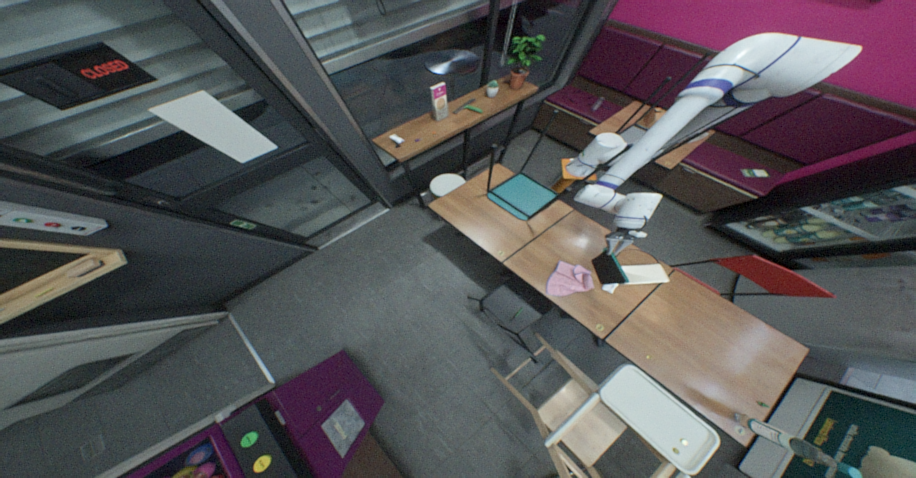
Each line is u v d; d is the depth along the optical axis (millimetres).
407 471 1252
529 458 1263
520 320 1182
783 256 1586
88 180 684
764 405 778
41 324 940
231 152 871
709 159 1621
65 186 657
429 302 1656
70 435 1360
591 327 909
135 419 1387
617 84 1814
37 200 645
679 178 1775
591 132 1404
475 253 1819
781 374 824
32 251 727
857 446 1024
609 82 1841
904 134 1175
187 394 1438
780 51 477
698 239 1825
